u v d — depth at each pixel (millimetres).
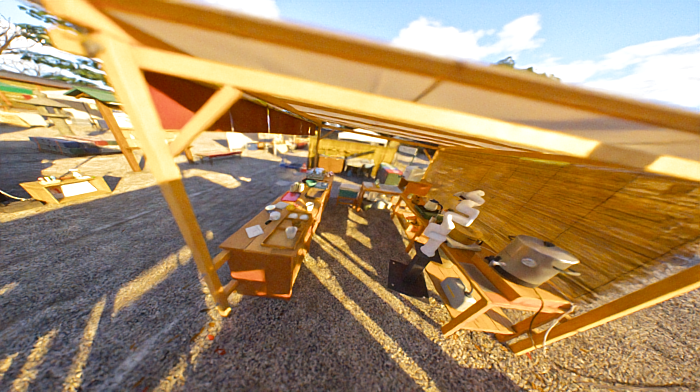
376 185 2840
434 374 946
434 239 1257
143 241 1640
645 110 335
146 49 380
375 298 1355
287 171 5022
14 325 919
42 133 5806
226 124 789
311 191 1933
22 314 975
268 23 302
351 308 1248
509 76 320
